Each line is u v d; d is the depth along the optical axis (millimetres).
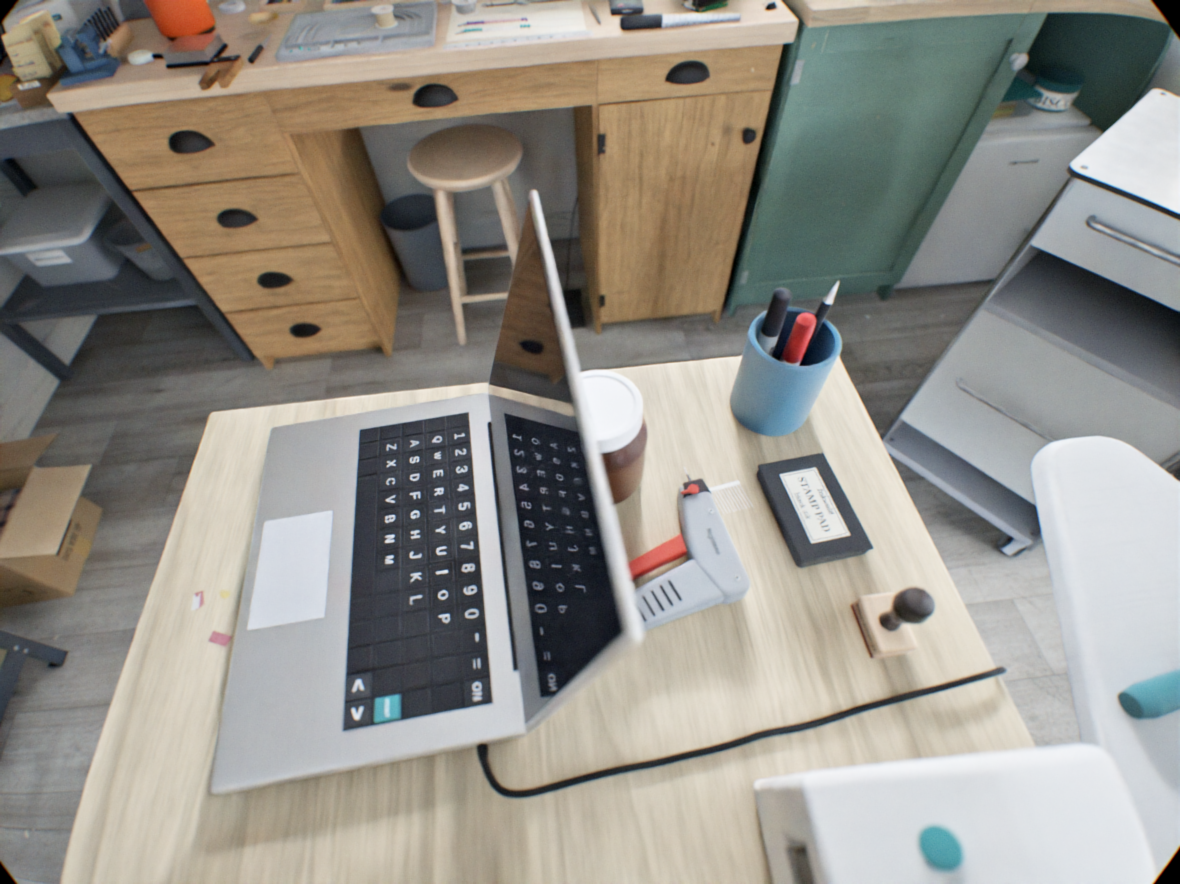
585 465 269
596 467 261
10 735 1231
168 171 1270
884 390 1708
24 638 1233
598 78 1208
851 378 1741
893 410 1663
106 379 1866
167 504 1572
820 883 264
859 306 1925
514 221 1761
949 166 1503
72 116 1222
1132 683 406
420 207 1976
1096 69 1498
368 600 446
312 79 1135
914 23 1202
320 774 382
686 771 386
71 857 367
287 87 1143
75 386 1853
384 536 479
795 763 386
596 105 1272
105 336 1991
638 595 435
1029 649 1260
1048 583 1345
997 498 1356
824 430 547
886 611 413
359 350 1896
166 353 1927
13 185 1772
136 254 1613
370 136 1816
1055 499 498
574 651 280
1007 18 1210
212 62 1095
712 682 419
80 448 1700
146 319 2035
